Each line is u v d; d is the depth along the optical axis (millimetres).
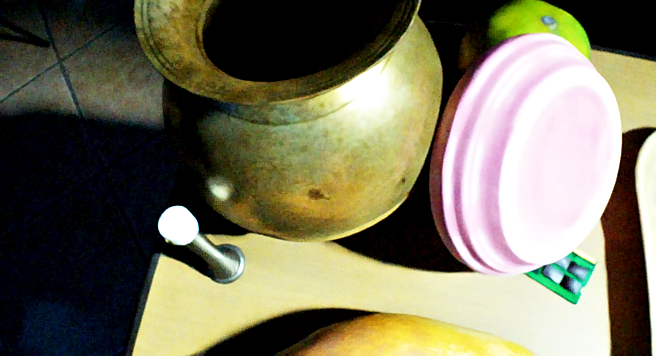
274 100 124
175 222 183
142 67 1216
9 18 1365
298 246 257
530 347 225
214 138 161
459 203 183
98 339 947
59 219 1066
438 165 184
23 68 1269
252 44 260
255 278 252
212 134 161
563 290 233
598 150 203
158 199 1062
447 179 182
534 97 170
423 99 171
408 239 253
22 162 1141
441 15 619
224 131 158
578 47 222
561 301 232
